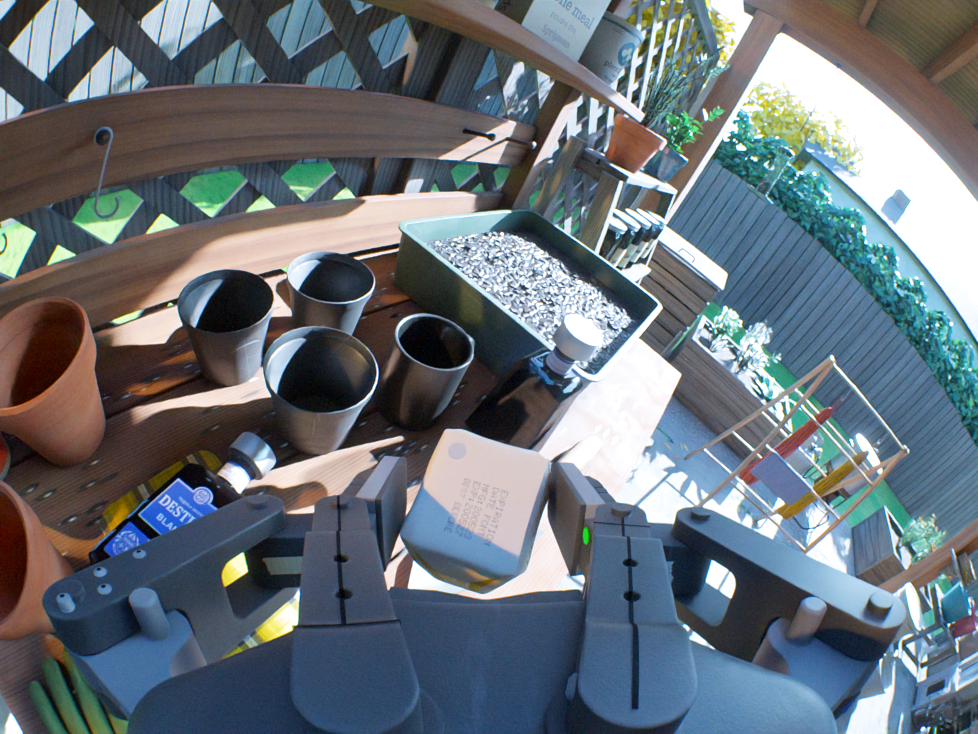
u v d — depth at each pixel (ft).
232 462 0.865
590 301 2.190
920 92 2.020
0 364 0.451
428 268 1.685
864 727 2.480
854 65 2.577
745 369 7.474
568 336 1.069
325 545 0.174
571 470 0.372
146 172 0.781
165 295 1.125
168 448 0.879
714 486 6.315
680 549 0.235
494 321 1.577
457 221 2.029
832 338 12.537
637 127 2.602
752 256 13.843
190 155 0.875
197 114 0.795
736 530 0.219
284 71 1.042
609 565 0.170
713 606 0.215
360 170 1.718
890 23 1.844
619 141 2.780
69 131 0.474
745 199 13.156
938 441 9.529
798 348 13.708
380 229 1.886
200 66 0.795
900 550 5.646
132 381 0.941
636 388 2.107
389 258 2.060
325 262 1.402
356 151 1.411
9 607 0.233
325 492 1.039
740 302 14.847
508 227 2.510
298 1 5.476
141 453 0.819
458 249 1.993
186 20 3.986
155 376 1.001
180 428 0.941
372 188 1.823
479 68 1.670
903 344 10.246
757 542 0.198
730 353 8.332
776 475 4.253
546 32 1.132
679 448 6.726
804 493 4.051
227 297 1.151
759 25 3.185
